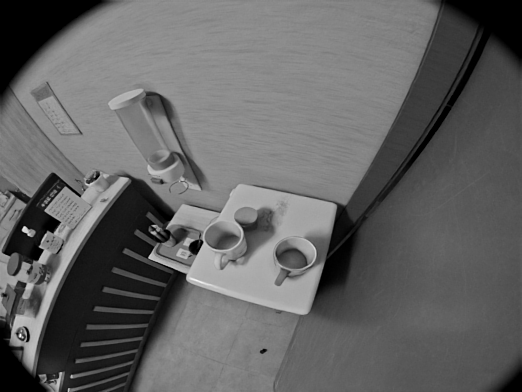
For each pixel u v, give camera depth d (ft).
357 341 1.170
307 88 1.044
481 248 0.514
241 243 1.332
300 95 1.104
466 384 0.268
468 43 0.407
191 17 0.654
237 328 4.203
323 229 1.692
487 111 0.511
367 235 1.945
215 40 0.815
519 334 0.221
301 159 1.658
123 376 2.806
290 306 1.341
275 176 1.970
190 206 3.050
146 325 3.751
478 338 0.351
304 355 2.308
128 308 3.169
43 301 1.440
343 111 1.129
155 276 3.979
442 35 0.442
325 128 1.299
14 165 1.788
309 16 0.600
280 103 1.199
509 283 0.341
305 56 0.842
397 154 1.259
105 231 2.456
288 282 1.441
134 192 2.864
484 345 0.313
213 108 1.353
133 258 3.193
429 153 1.058
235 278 1.453
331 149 1.464
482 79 0.487
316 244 1.615
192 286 4.758
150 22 0.662
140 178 2.823
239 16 0.649
